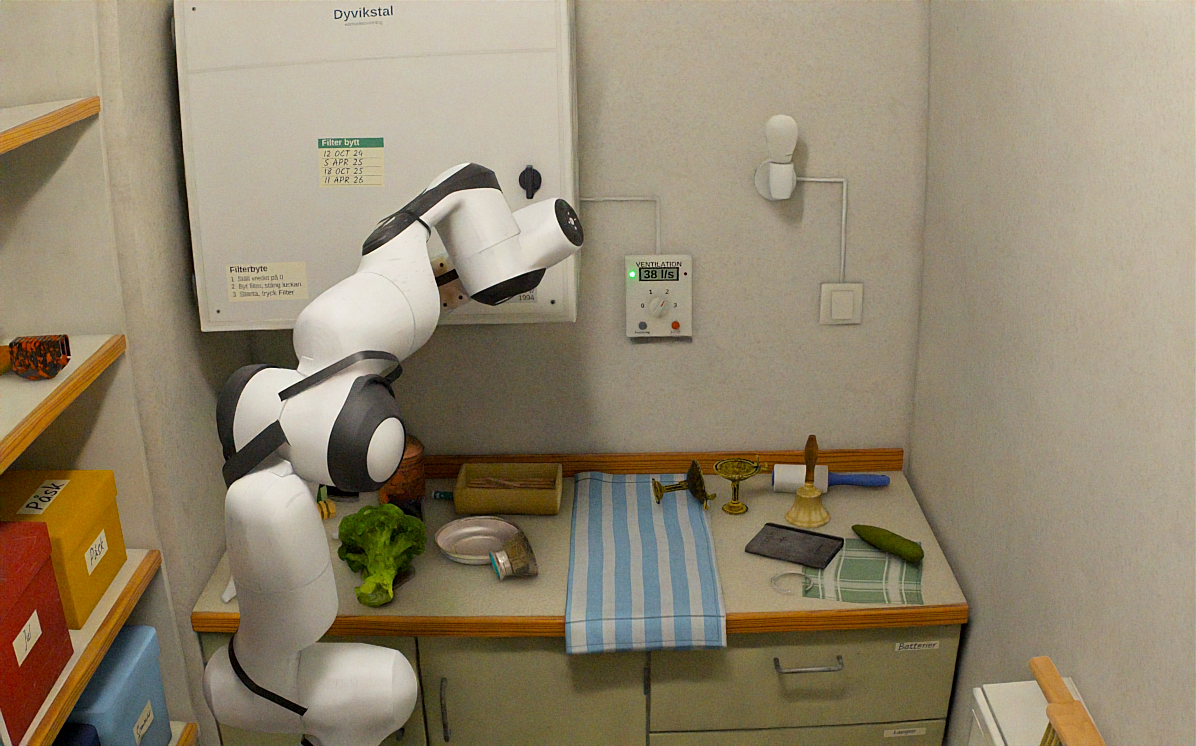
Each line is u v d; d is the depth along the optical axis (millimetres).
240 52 1736
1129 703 1251
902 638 1938
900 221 2214
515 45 1732
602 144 2175
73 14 1572
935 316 2156
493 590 1997
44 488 1733
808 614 1899
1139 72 1188
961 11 1861
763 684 1972
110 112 1646
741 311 2284
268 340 2320
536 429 2377
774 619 1901
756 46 2103
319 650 1384
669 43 2105
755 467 2216
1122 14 1213
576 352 2319
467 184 1522
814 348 2308
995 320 1794
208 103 1765
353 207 1824
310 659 1371
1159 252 1180
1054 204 1506
